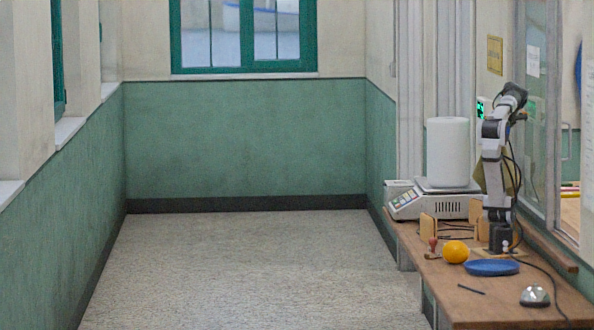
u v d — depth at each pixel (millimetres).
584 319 3750
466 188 5168
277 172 10657
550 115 4545
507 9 5056
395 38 8511
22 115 5568
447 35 6762
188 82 10538
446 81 6791
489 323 3740
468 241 4805
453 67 6772
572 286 4120
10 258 5200
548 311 3831
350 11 10521
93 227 8194
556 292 4049
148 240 9633
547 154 4562
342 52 10559
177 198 10650
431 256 4517
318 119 10617
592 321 3752
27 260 5616
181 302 7845
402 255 8531
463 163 5167
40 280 5971
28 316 5613
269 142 10624
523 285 4142
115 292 8109
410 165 8449
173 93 10544
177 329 7263
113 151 9620
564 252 4236
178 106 10559
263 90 10570
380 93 9538
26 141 5660
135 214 10651
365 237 9627
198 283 8307
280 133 10619
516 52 5047
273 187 10671
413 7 8337
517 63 5053
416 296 7905
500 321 3741
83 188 7705
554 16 4504
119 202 10023
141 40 10483
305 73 10582
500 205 4531
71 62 7699
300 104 10596
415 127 8432
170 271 8645
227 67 10643
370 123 10293
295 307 7692
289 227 10034
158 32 10481
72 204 7179
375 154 9968
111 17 9956
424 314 7487
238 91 10563
